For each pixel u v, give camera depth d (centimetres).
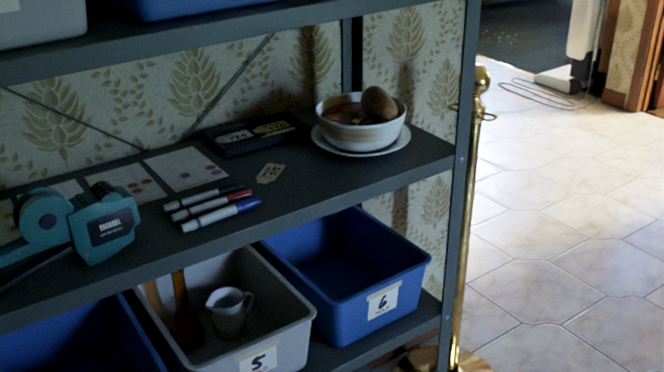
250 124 130.7
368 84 149.1
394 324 135.3
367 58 146.0
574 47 378.7
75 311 123.7
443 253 191.3
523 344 200.0
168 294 133.9
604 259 238.5
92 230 88.1
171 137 125.7
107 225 89.3
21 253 83.6
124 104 117.7
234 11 86.8
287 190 108.7
